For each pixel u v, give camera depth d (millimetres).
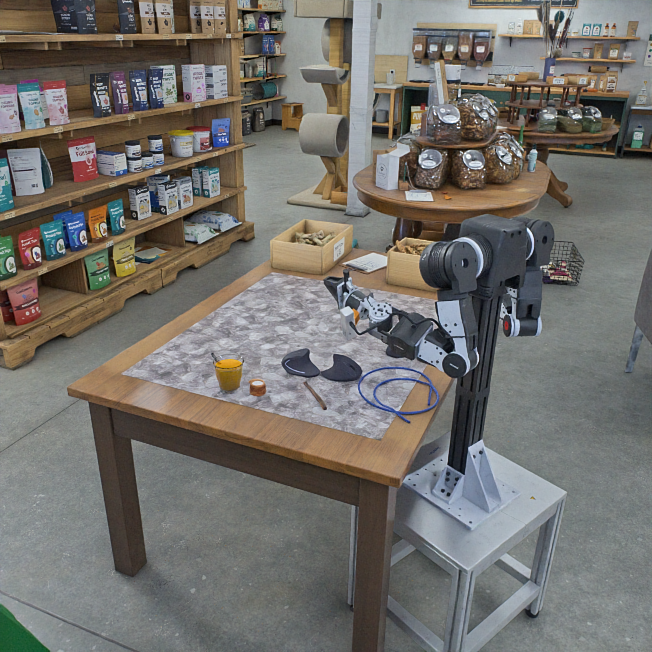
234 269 4770
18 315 3446
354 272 2702
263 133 10694
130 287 4085
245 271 4736
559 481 2599
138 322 3903
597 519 2401
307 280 2606
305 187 7206
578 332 3879
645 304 3159
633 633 1950
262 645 1890
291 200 6491
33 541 2252
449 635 1665
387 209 3745
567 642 1917
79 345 3614
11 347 3301
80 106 4016
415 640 1789
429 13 9888
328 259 2688
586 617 2000
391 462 1531
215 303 2379
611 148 9469
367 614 1740
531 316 1622
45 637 1903
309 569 2157
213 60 4875
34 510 2394
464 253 1389
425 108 10116
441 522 1691
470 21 9706
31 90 3265
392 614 1841
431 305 2394
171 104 4367
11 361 3322
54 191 3600
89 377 1871
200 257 4768
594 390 3259
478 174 3863
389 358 2007
